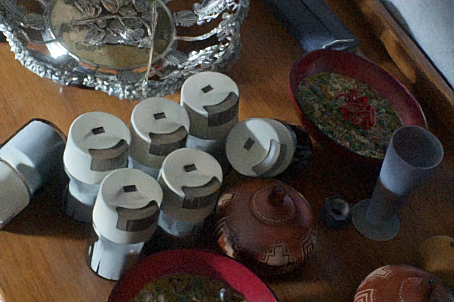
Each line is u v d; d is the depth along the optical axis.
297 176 1.133
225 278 0.989
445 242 1.057
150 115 0.995
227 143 1.036
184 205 0.957
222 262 0.986
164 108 1.005
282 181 1.124
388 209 1.077
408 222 1.128
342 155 1.092
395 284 0.992
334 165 1.154
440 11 1.211
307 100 1.138
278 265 1.000
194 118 1.022
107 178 0.940
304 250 1.011
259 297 0.978
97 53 1.136
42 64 1.043
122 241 0.943
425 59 1.242
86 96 1.136
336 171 1.150
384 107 1.190
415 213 1.138
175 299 0.968
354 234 1.102
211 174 0.968
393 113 1.187
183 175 0.960
